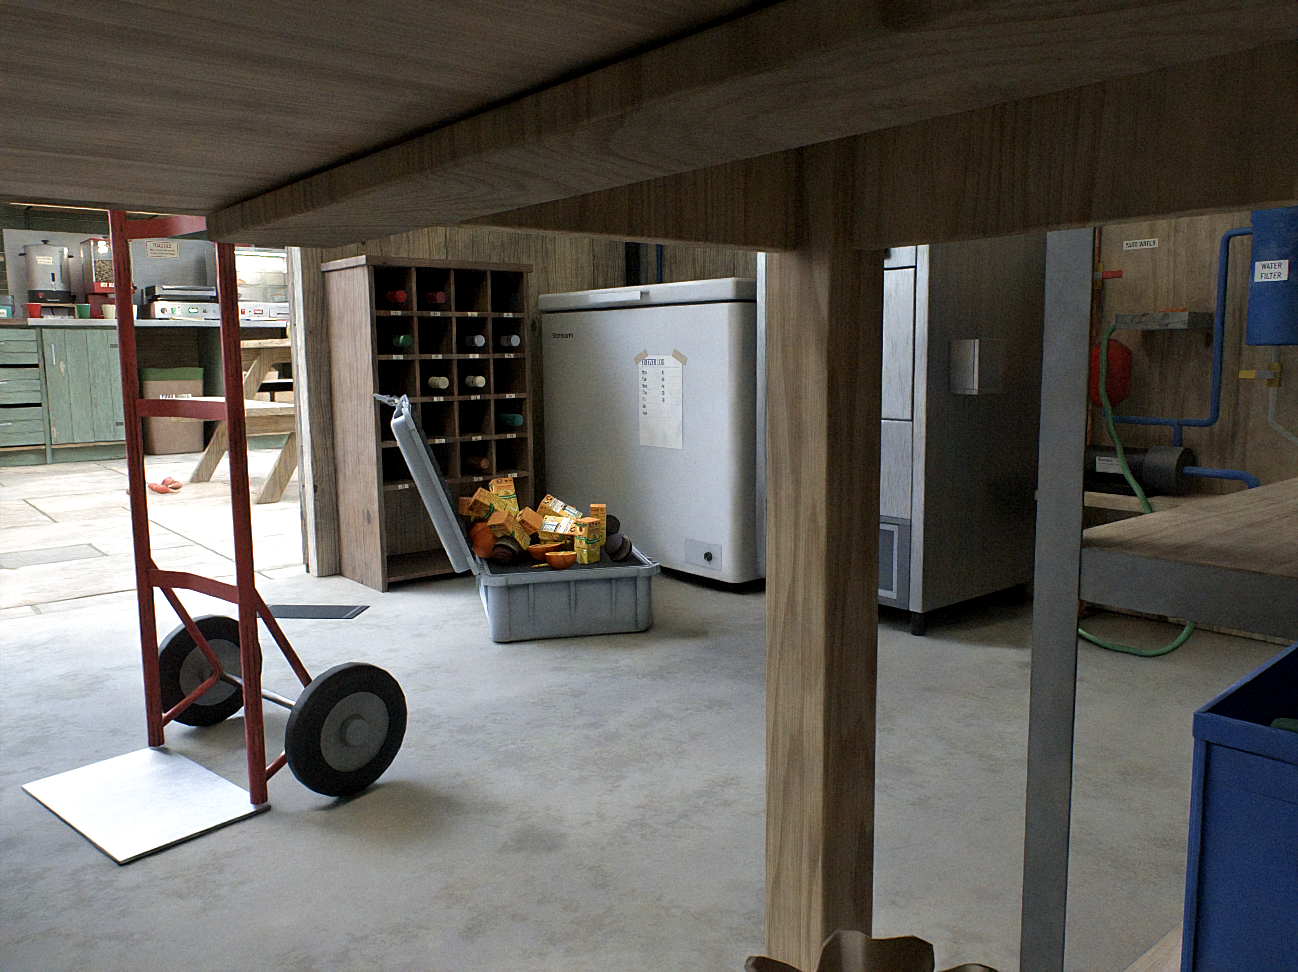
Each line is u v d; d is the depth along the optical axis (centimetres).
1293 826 75.9
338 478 295.0
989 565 240.3
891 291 222.4
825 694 70.7
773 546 73.2
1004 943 111.8
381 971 107.9
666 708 186.3
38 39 20.3
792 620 72.4
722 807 145.7
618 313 294.4
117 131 28.7
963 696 191.0
